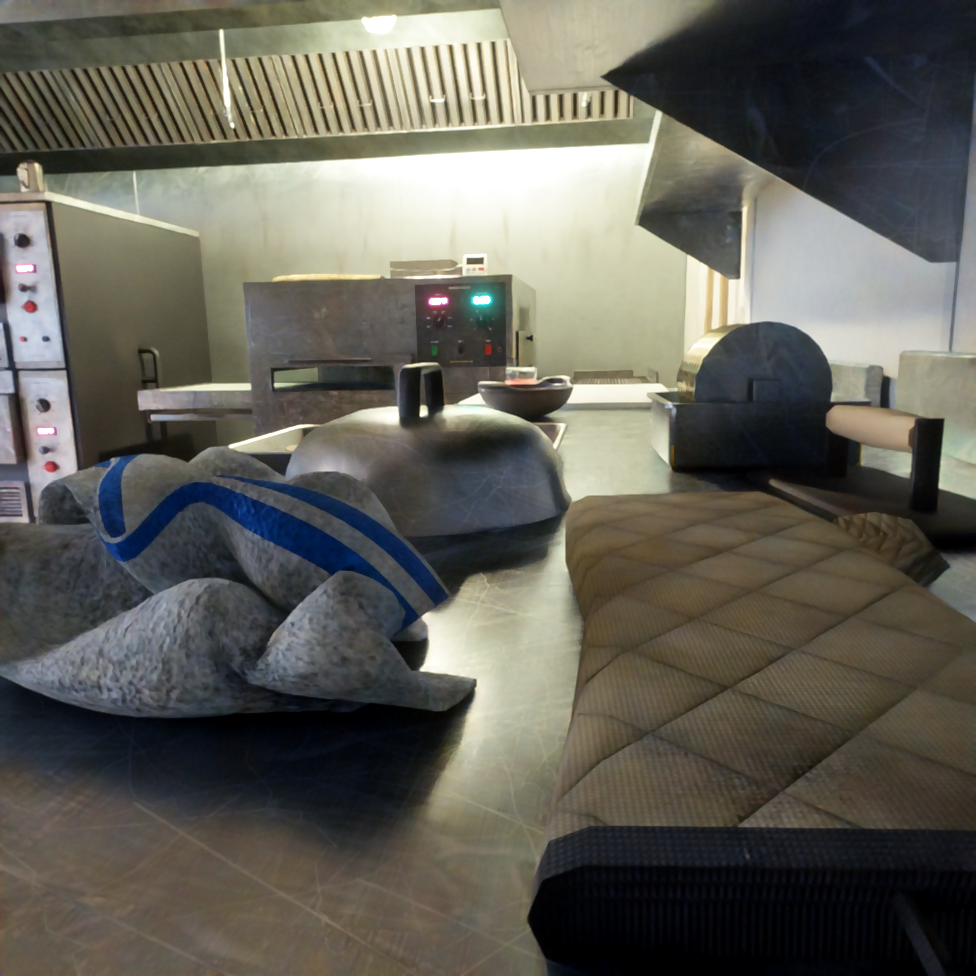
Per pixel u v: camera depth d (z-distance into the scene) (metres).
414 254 3.829
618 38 0.744
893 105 0.820
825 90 0.825
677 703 0.219
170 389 3.136
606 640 0.266
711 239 2.157
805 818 0.169
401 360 2.690
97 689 0.257
